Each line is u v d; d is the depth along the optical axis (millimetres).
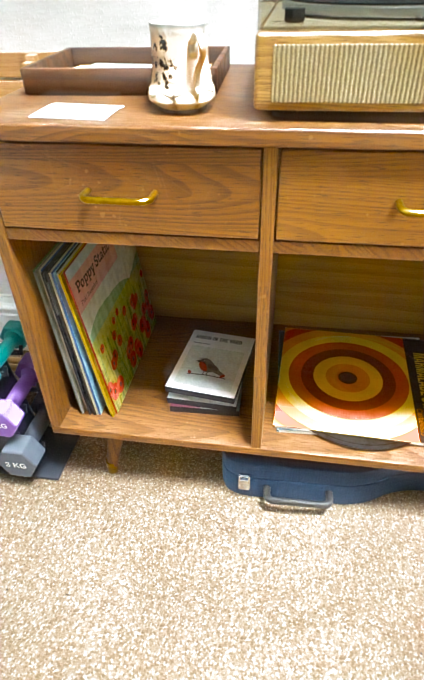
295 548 939
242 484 995
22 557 938
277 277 1144
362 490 985
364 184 605
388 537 951
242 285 1171
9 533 978
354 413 962
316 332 1170
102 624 840
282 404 986
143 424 969
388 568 903
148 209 669
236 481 1016
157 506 1018
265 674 775
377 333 1180
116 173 647
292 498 1017
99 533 973
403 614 840
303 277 1133
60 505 1026
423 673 770
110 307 979
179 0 894
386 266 1086
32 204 693
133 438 953
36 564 926
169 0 896
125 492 1047
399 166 586
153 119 617
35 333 841
